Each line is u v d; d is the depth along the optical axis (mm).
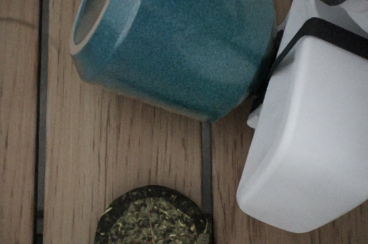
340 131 449
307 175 452
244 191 482
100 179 587
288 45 496
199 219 565
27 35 608
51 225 580
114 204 567
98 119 596
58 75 602
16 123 595
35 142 594
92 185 586
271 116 498
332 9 479
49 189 585
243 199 484
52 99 598
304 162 448
